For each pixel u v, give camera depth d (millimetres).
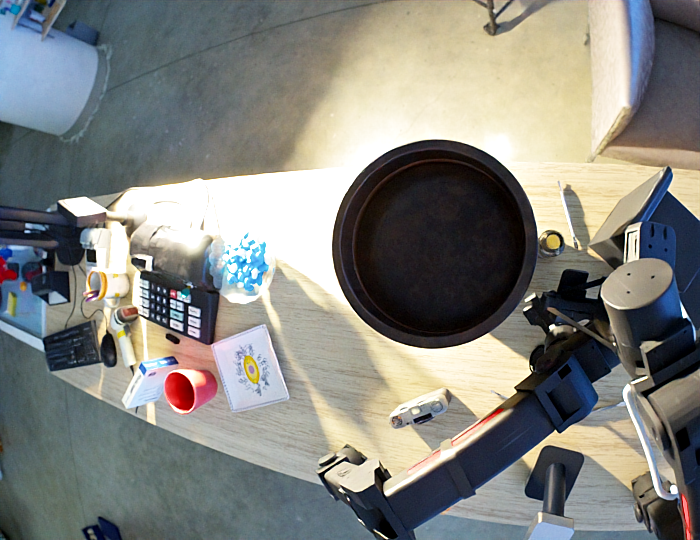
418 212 542
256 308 861
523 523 601
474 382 660
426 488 341
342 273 472
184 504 2265
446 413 679
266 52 2038
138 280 978
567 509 568
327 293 787
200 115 2236
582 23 1325
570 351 375
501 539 1439
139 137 2497
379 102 1744
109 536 2690
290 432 819
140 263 925
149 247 897
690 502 171
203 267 834
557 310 364
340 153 1825
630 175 546
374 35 1758
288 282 826
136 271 1049
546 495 508
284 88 1974
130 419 2491
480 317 475
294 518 1897
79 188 2844
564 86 1384
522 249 446
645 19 696
